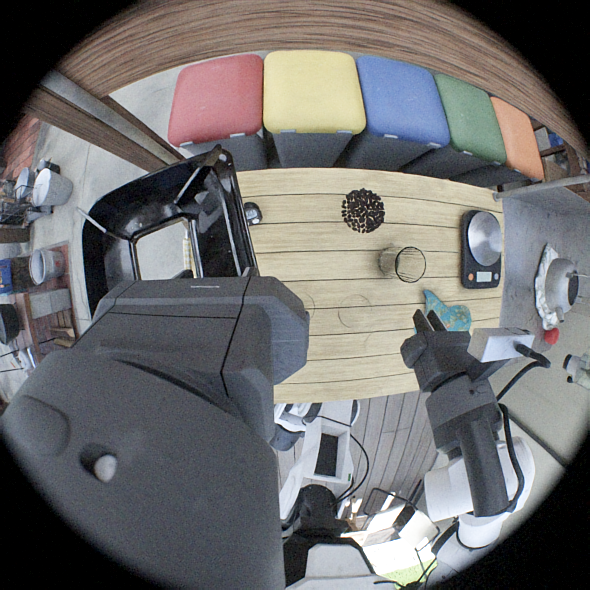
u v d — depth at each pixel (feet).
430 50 0.503
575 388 1.381
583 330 1.416
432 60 0.562
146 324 0.262
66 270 3.994
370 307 1.628
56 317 4.031
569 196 0.909
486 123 1.873
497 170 2.408
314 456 1.704
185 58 0.587
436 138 1.992
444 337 0.861
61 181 3.283
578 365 0.893
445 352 0.808
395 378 1.717
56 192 3.215
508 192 1.289
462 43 0.391
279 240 1.560
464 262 1.511
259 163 3.223
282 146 2.607
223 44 0.555
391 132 2.016
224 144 2.378
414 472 4.876
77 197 3.765
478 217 1.422
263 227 1.546
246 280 0.369
